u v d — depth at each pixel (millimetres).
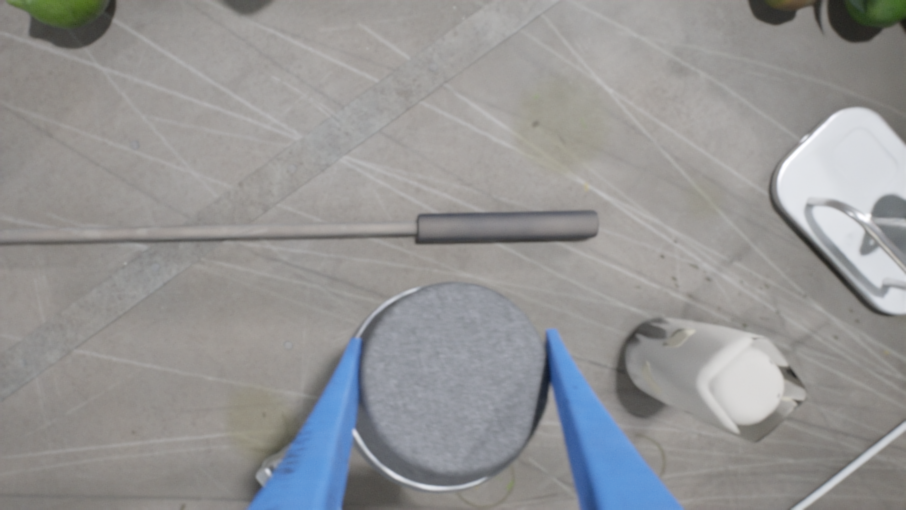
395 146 508
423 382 196
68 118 499
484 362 200
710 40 504
